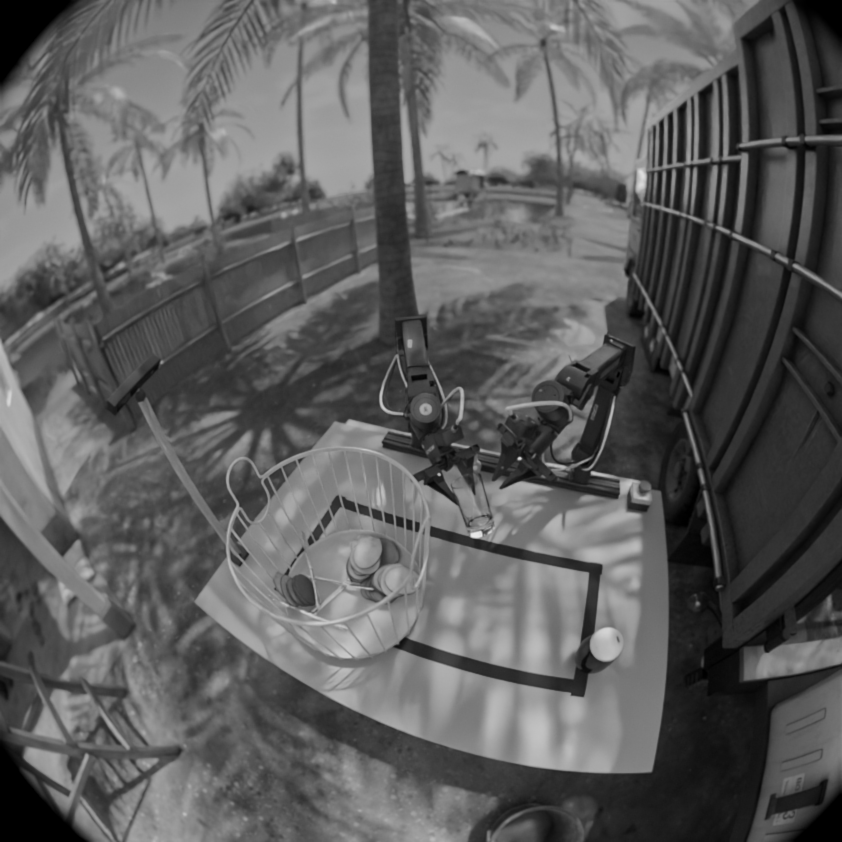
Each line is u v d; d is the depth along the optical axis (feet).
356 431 4.281
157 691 2.945
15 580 3.082
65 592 3.522
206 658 3.680
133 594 4.239
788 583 1.204
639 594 2.387
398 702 1.896
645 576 2.510
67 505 5.618
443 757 2.908
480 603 2.526
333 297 16.116
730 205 3.034
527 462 2.134
